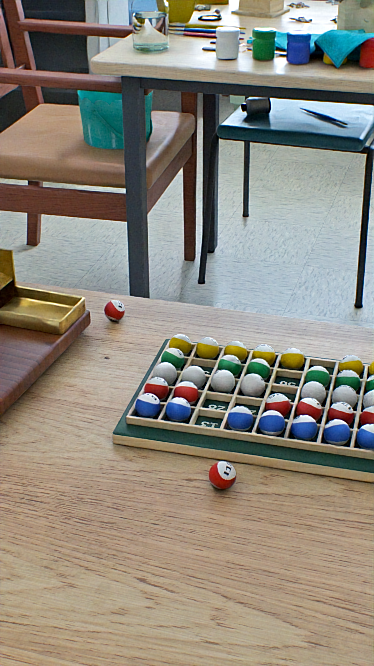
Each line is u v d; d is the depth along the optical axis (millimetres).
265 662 607
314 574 675
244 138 2545
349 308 2624
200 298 2682
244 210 3188
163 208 3277
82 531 716
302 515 731
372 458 771
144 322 1003
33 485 765
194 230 2858
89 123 2364
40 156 2334
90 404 867
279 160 3707
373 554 693
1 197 2347
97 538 709
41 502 746
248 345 959
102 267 2864
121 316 998
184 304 1038
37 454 801
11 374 867
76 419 846
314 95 1974
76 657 611
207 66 1964
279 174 3568
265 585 666
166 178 2479
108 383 898
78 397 877
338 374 854
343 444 783
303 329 988
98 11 3224
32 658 611
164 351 889
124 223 3162
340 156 3743
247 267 2859
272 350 890
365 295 2693
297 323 999
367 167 2492
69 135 2479
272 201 3329
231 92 2021
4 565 685
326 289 2727
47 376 909
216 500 747
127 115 2103
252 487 761
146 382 863
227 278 2793
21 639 625
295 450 784
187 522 724
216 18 2358
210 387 865
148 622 637
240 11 2427
